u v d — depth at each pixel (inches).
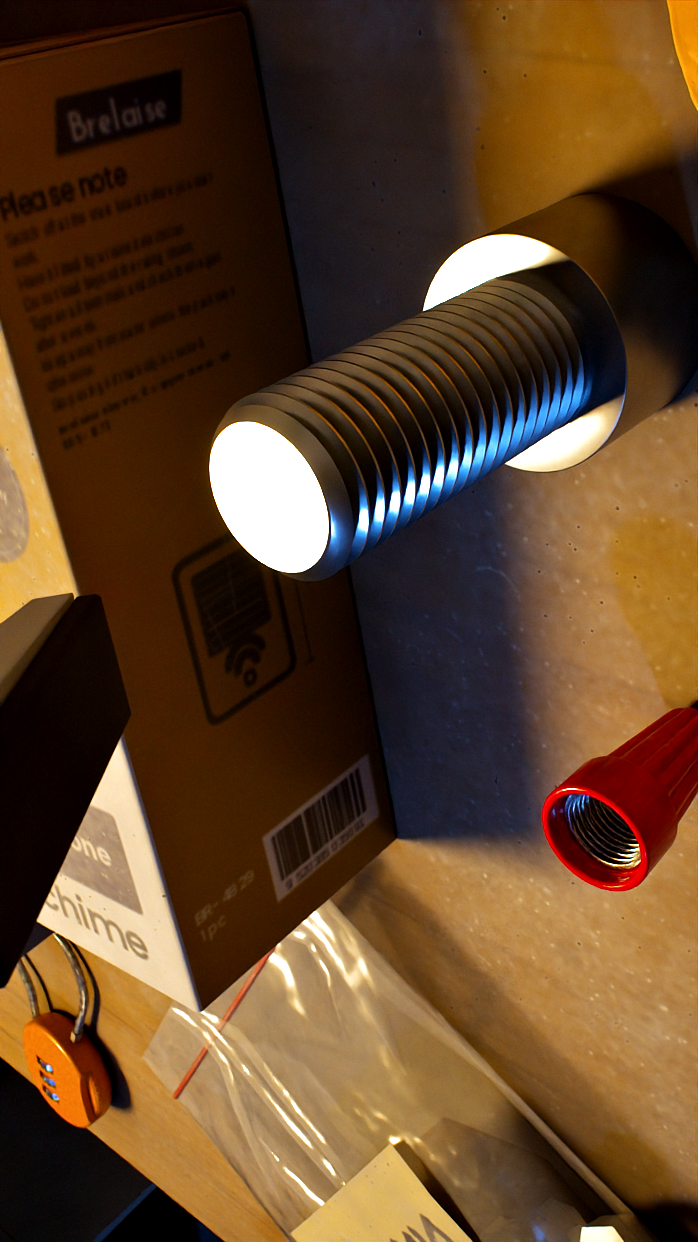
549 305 5.90
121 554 7.39
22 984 16.88
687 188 6.14
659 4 5.84
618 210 6.23
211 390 7.68
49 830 2.91
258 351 7.91
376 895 10.54
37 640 3.25
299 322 8.13
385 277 7.59
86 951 15.00
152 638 7.69
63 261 6.73
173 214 7.22
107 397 7.11
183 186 7.24
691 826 7.94
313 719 8.95
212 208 7.43
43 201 6.58
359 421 5.03
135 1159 17.03
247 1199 15.15
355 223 7.56
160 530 7.58
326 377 5.17
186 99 7.14
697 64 5.55
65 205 6.68
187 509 7.72
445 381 5.33
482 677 8.57
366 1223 11.13
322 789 9.16
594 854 7.01
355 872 9.64
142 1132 16.42
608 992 9.16
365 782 9.53
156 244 7.17
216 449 5.18
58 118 6.55
